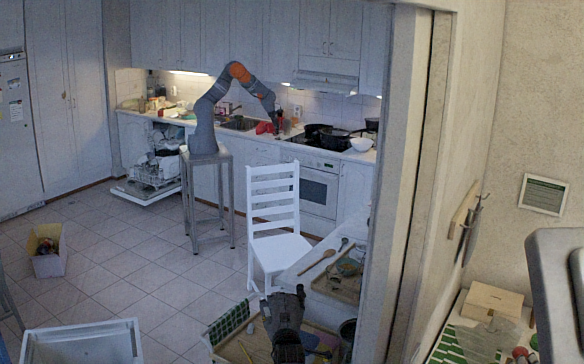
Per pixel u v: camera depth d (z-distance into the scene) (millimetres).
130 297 3237
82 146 4953
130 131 5147
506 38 1504
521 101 1546
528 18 1432
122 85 5168
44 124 4448
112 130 5212
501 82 1569
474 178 1463
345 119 4221
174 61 4778
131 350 2175
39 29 4094
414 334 1079
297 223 3287
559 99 1458
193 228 3757
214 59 4456
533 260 625
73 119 4761
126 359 2184
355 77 3696
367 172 3589
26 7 3886
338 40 3656
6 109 3959
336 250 2224
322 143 3834
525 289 1742
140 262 3708
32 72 4165
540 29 1419
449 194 1085
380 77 3556
